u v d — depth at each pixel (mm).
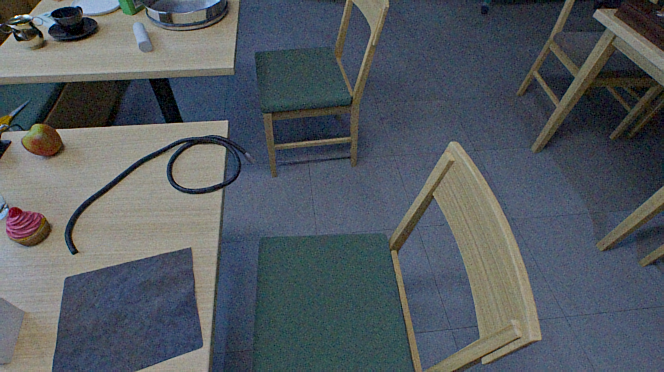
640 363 1247
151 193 769
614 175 1821
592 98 2241
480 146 1936
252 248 1504
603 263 1496
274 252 1000
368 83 2285
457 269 1464
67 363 547
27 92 1428
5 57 1093
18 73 1040
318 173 1783
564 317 1345
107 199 755
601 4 3019
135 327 584
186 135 888
